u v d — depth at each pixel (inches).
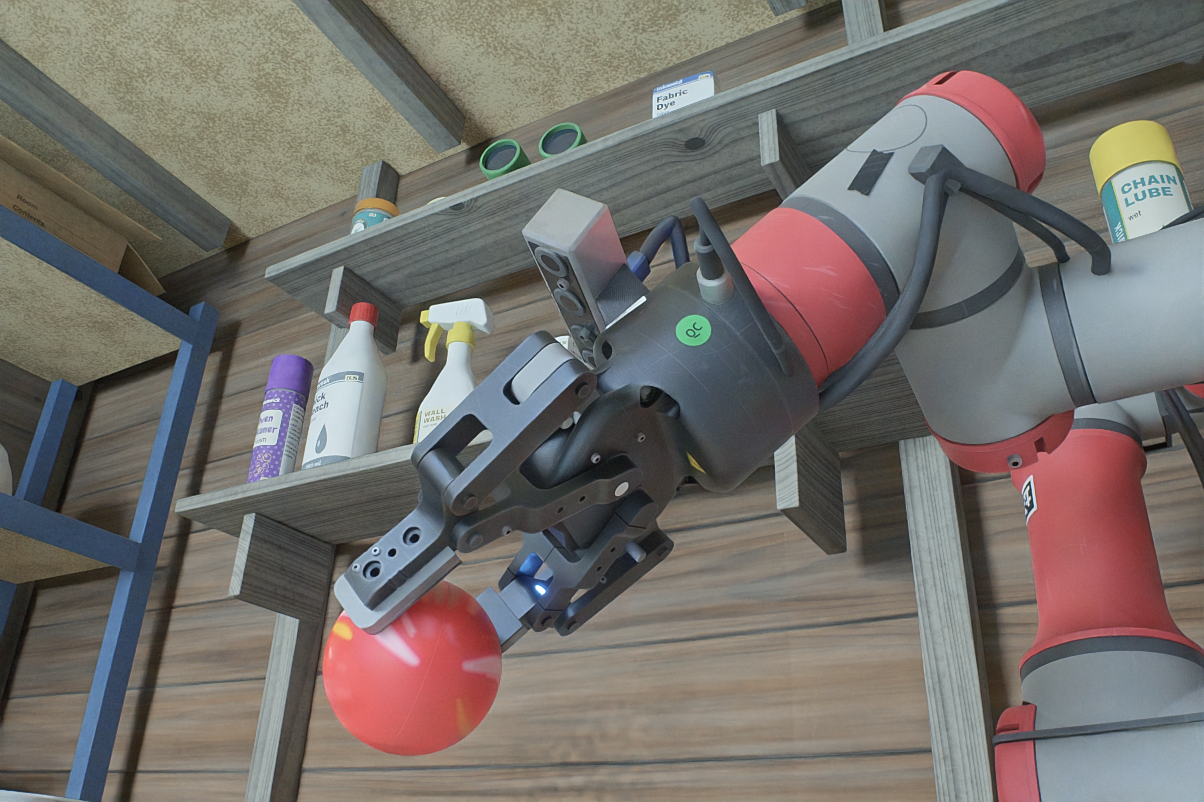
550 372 11.31
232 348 63.32
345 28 48.99
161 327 58.08
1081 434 20.70
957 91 14.00
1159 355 14.00
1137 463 20.80
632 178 42.48
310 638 47.20
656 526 15.31
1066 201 37.09
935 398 15.90
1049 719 17.62
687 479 14.53
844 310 13.14
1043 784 16.77
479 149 58.39
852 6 45.04
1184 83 36.52
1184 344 13.78
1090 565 19.09
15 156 53.45
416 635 11.71
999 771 17.38
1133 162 29.47
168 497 56.10
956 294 14.29
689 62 51.91
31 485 63.92
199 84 55.93
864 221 13.24
